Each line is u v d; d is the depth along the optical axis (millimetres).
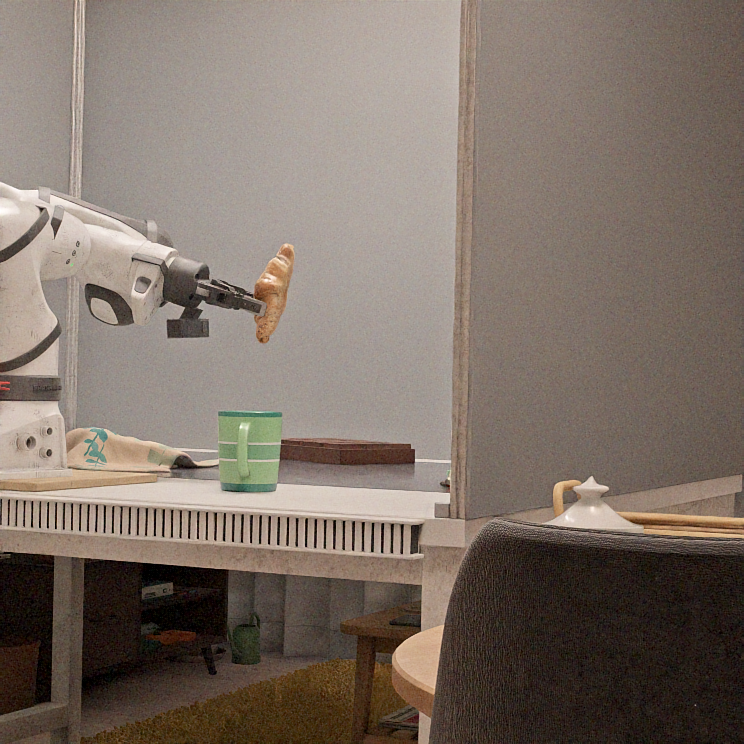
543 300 2162
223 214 3622
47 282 3710
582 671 1050
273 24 3574
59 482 2288
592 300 2334
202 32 3650
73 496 2202
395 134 3447
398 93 3445
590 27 2305
